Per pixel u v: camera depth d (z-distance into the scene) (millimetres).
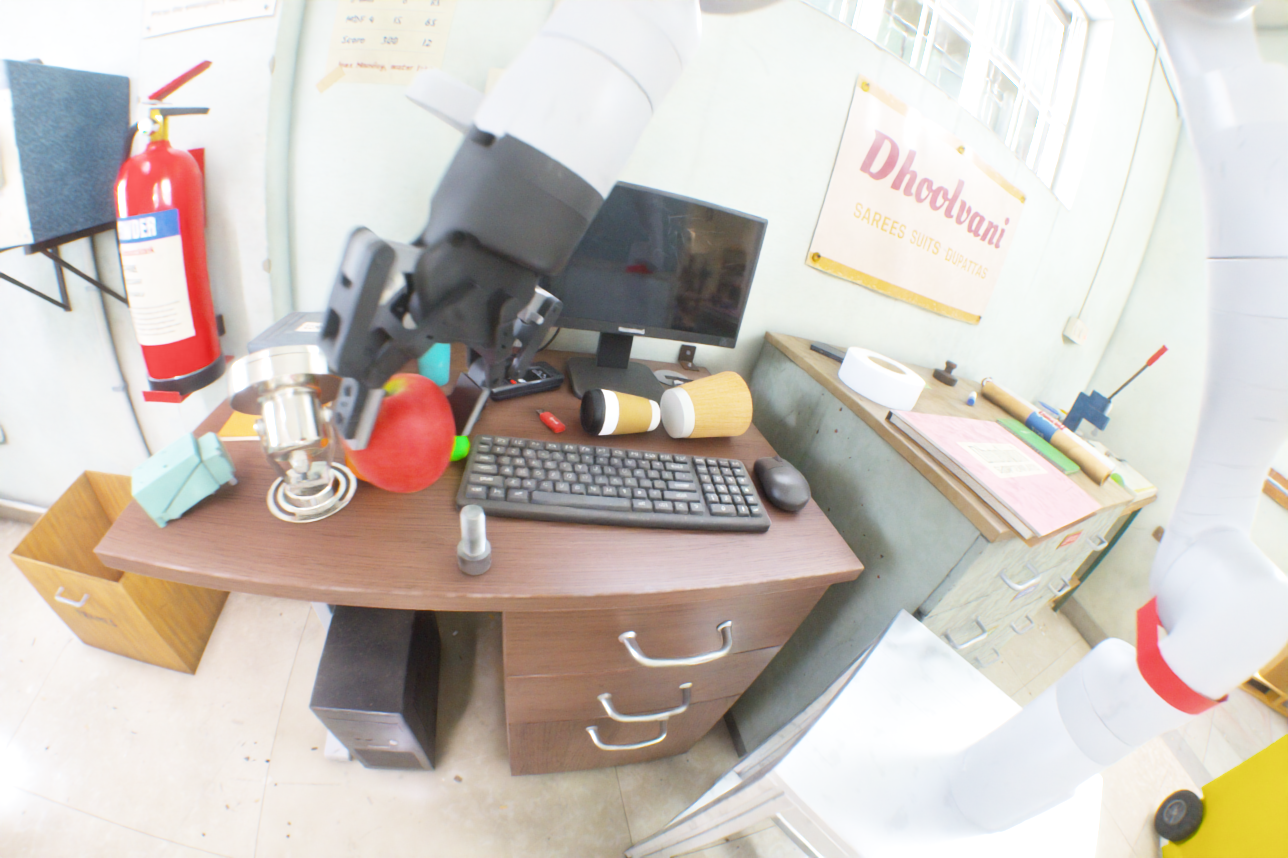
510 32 507
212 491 309
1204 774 569
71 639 482
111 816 278
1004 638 897
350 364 152
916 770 285
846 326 975
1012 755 222
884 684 370
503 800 693
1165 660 128
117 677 505
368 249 133
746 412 614
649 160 683
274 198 511
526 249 168
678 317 684
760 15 553
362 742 565
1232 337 97
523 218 160
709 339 720
